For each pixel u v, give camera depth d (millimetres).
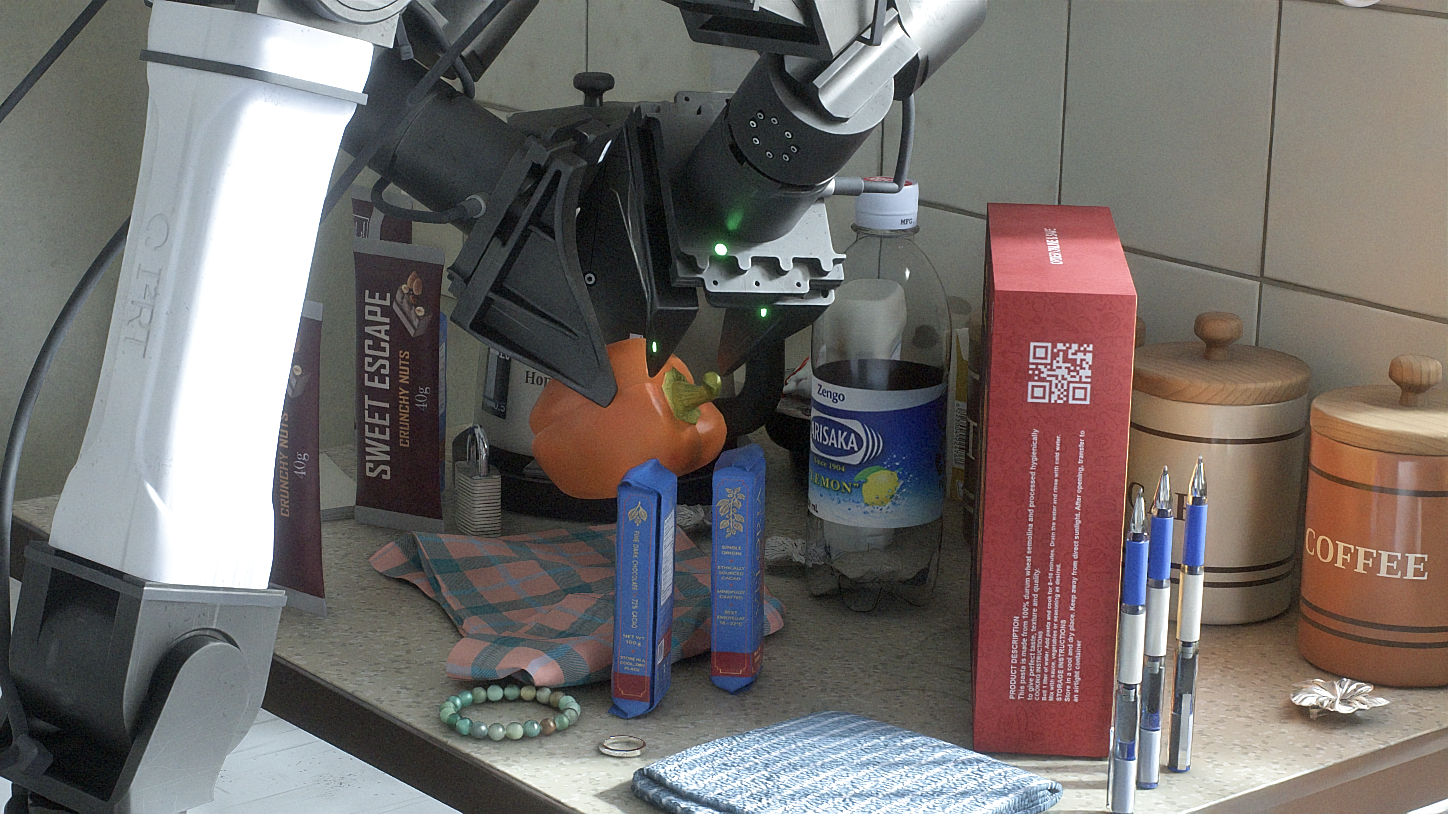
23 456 2082
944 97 1748
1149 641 1249
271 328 999
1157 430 1469
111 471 988
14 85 2018
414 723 1324
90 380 2103
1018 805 1227
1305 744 1322
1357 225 1516
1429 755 1314
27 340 2065
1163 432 1467
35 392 1066
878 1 1179
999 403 1260
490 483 1597
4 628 1025
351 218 2216
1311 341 1551
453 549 1524
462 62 1420
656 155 1300
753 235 1281
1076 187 1672
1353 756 1311
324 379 2231
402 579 1529
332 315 2224
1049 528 1273
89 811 979
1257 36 1552
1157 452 1472
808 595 1518
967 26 1257
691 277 1277
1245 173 1571
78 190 2066
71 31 1378
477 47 1432
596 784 1255
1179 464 1466
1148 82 1617
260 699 1014
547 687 1350
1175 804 1248
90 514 993
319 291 2212
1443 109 1463
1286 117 1543
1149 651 1250
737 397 1626
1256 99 1558
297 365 1431
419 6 1395
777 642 1444
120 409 988
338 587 1514
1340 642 1405
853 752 1272
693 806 1213
